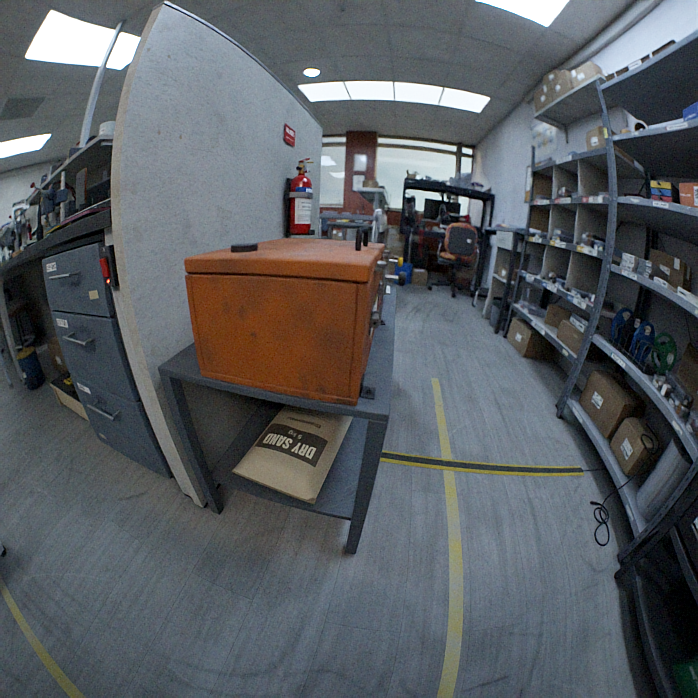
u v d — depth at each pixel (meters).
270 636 0.389
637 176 0.527
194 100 0.378
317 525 0.684
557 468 0.803
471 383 1.388
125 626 0.287
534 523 0.621
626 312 0.722
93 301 0.453
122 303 0.434
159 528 0.596
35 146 1.265
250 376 0.413
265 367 0.398
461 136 3.498
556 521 0.602
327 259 0.316
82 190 0.504
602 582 0.309
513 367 1.571
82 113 1.384
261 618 0.429
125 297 0.399
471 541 0.612
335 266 0.311
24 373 0.946
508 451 0.926
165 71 0.263
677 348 0.481
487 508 0.708
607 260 0.748
